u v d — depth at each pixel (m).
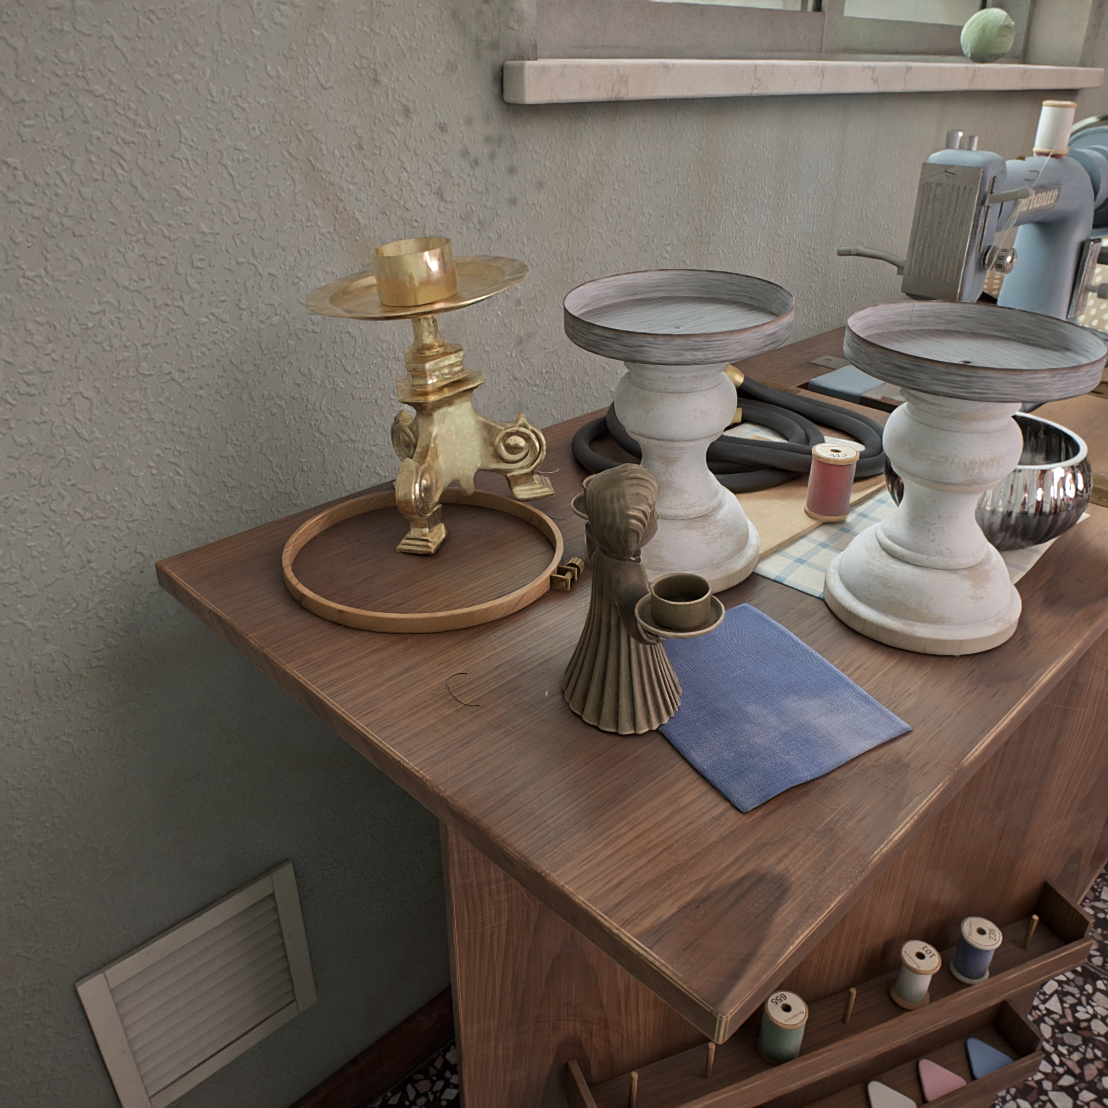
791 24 1.106
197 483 0.670
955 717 0.469
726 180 0.966
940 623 0.513
